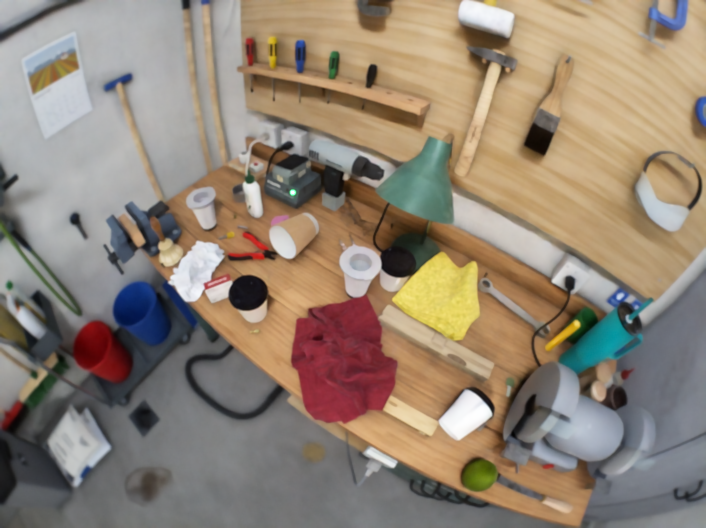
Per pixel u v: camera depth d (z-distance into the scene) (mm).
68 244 896
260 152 1123
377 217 946
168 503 833
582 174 501
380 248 858
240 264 776
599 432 339
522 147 560
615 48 295
